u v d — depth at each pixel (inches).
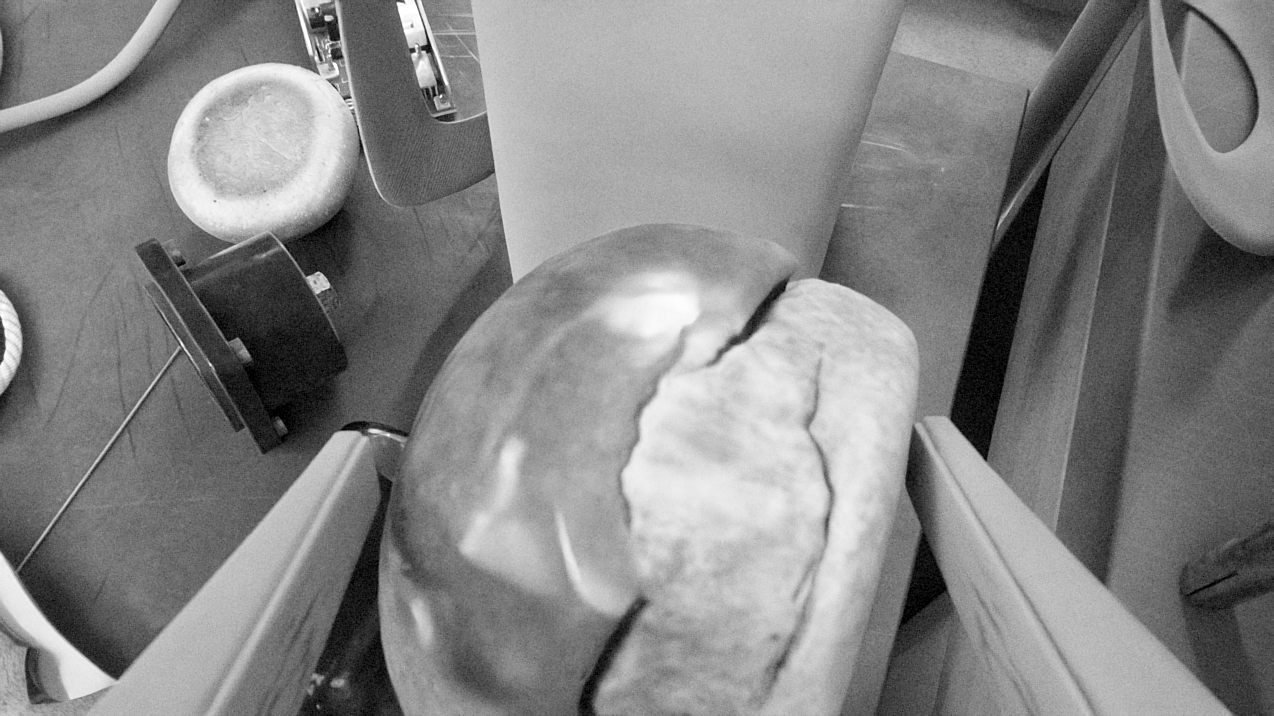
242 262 11.63
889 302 14.18
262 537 3.81
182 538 12.22
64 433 12.91
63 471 12.64
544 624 3.81
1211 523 8.40
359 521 4.43
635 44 7.73
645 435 3.89
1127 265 10.52
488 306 14.03
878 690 11.44
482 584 3.89
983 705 10.17
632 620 3.84
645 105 8.31
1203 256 9.83
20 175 15.08
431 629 4.06
